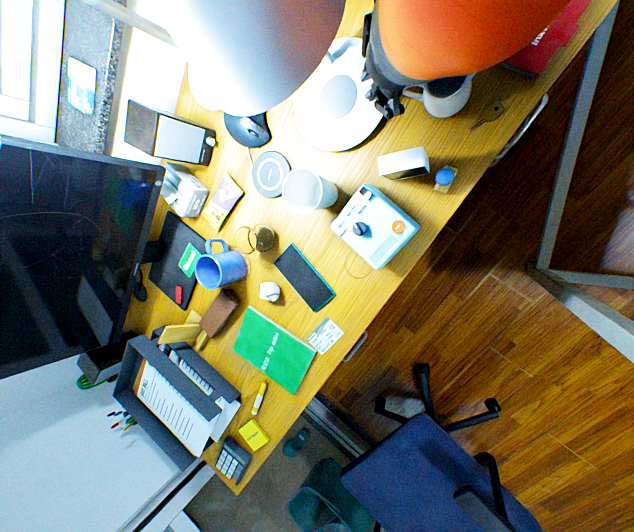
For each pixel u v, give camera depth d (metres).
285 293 0.701
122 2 0.523
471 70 0.222
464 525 0.917
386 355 1.433
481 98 0.462
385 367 1.449
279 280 0.701
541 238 0.976
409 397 1.428
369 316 0.623
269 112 0.620
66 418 0.981
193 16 0.246
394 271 0.580
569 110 0.969
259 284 0.729
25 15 0.546
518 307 1.150
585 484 1.187
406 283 1.317
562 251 1.054
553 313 1.105
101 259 0.635
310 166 0.607
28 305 0.579
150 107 0.565
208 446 0.915
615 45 0.900
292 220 0.652
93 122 0.610
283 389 0.770
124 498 0.890
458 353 1.285
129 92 0.640
